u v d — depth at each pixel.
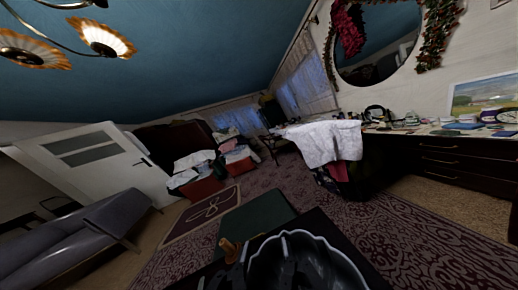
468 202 0.595
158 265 0.816
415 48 0.706
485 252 0.431
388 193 0.779
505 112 0.487
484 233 0.478
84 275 0.952
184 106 2.538
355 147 0.580
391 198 0.740
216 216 1.118
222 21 0.936
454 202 0.615
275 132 2.120
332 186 0.771
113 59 0.948
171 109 2.459
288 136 1.077
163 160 2.445
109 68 1.017
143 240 1.137
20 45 0.374
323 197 0.925
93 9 0.631
